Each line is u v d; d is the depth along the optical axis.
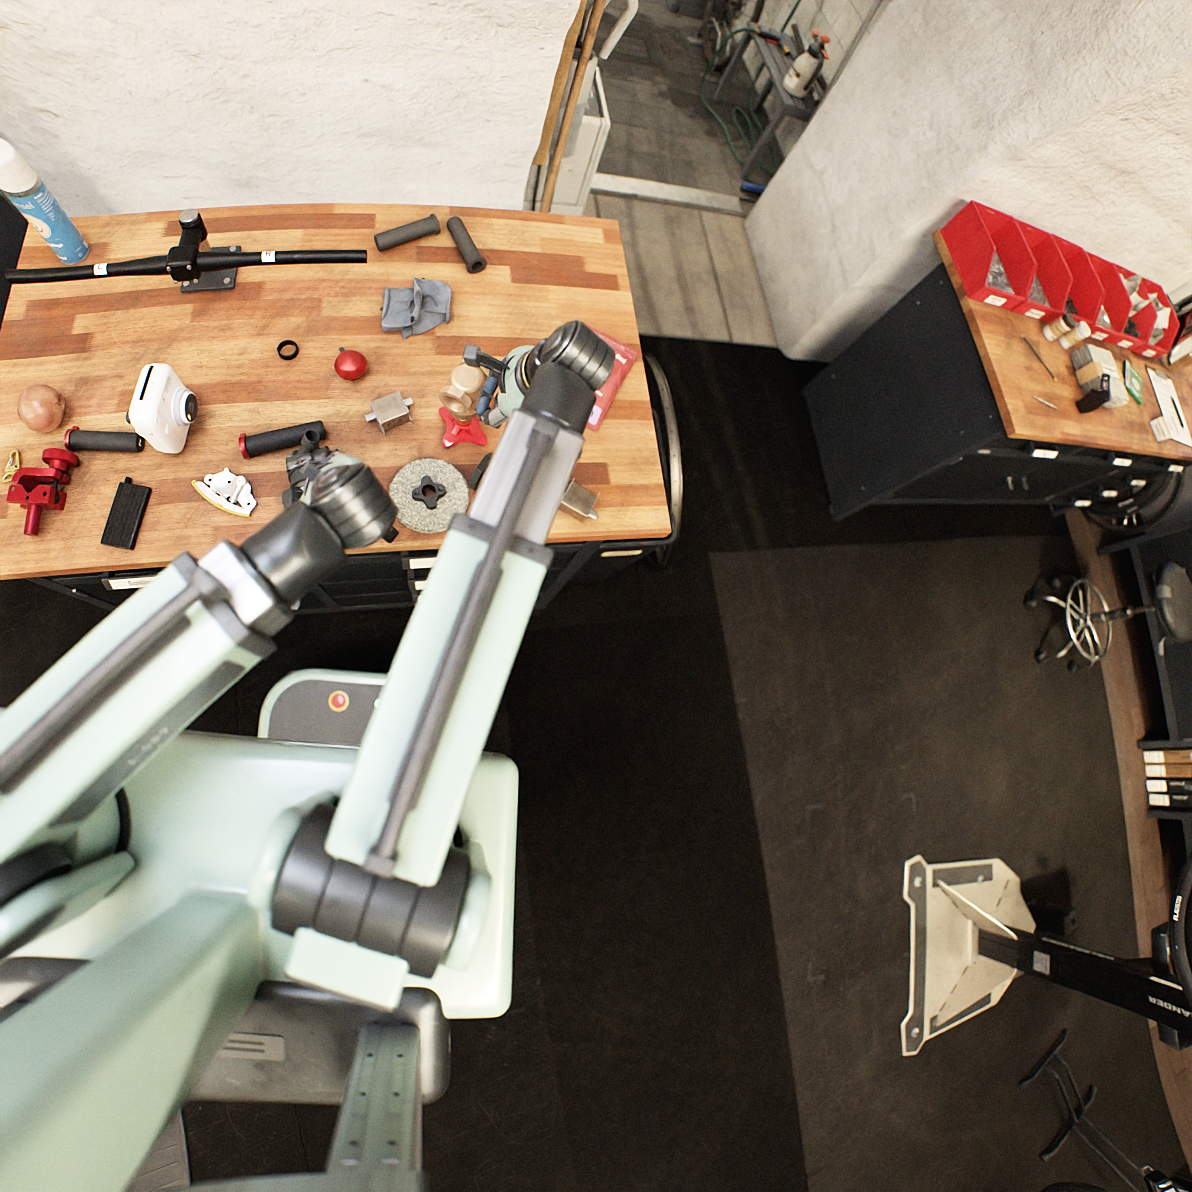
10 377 0.701
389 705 0.392
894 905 1.851
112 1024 0.231
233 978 0.392
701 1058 1.548
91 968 0.276
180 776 0.474
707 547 1.953
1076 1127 1.787
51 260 0.755
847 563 2.109
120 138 0.886
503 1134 1.342
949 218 1.489
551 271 1.031
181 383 0.727
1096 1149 1.722
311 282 0.890
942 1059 1.766
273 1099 0.419
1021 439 1.481
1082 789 2.256
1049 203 1.361
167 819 0.461
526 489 0.428
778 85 2.065
